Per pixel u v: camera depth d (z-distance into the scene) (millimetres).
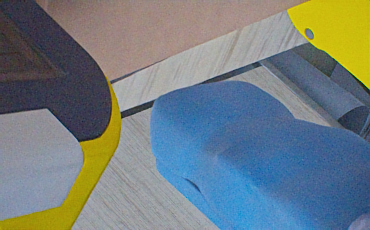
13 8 146
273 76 2416
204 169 166
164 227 1955
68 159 124
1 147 118
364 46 403
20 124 123
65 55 142
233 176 155
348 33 407
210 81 2555
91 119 132
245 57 448
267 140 160
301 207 140
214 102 178
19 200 121
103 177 2004
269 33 449
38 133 124
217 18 237
